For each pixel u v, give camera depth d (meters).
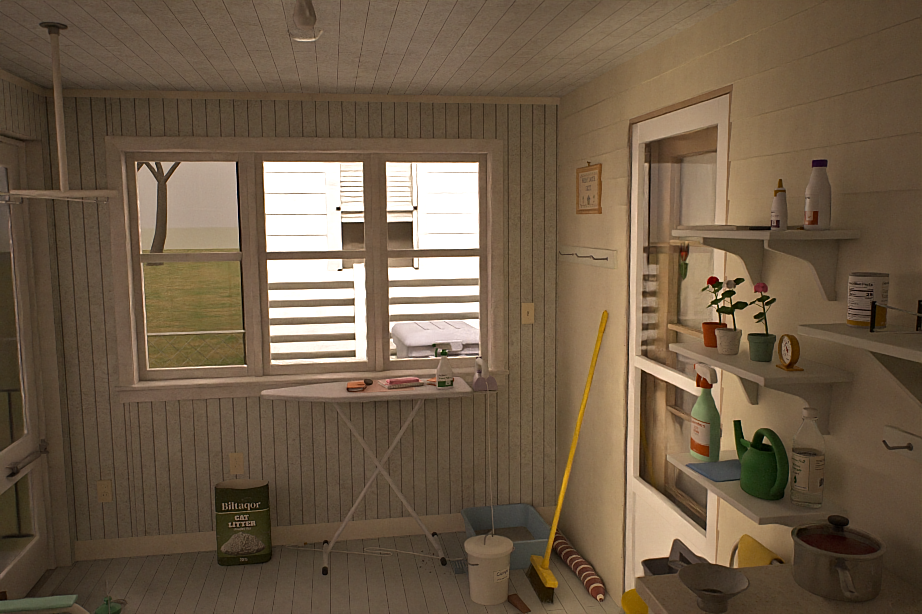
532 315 4.083
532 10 2.317
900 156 1.612
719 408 2.416
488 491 4.156
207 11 2.293
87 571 3.709
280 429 3.930
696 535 2.598
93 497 3.812
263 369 3.974
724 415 2.370
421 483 4.087
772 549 2.132
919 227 1.562
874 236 1.691
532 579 3.514
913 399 1.546
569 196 3.852
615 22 2.468
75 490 3.793
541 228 4.041
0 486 3.219
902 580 1.631
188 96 3.674
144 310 3.860
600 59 3.036
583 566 3.584
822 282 1.824
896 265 1.632
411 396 3.612
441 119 3.890
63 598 2.099
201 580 3.605
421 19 2.408
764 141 2.110
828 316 1.860
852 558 1.522
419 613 3.282
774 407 2.095
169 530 3.892
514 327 4.077
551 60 3.046
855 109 1.745
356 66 3.127
